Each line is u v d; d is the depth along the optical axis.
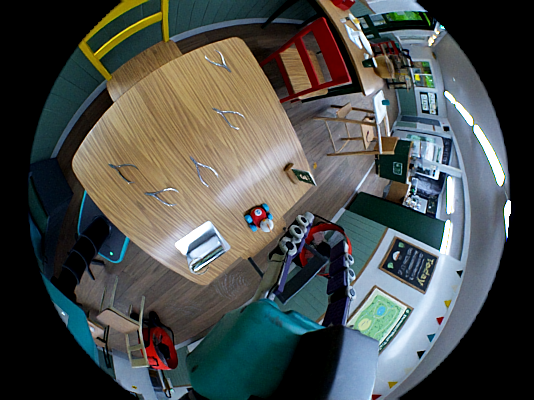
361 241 1.738
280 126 0.477
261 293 0.070
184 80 0.273
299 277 0.745
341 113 1.273
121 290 0.769
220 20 0.547
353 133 2.029
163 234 0.363
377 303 1.011
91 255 0.297
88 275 0.492
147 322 0.973
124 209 0.277
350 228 1.992
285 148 0.515
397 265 1.180
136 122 0.242
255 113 0.417
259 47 0.914
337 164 1.965
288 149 0.523
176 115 0.300
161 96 0.257
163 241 0.367
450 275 0.527
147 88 0.224
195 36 0.604
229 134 0.396
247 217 0.485
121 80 0.274
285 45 0.551
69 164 0.328
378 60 0.641
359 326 0.921
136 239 0.313
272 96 0.426
